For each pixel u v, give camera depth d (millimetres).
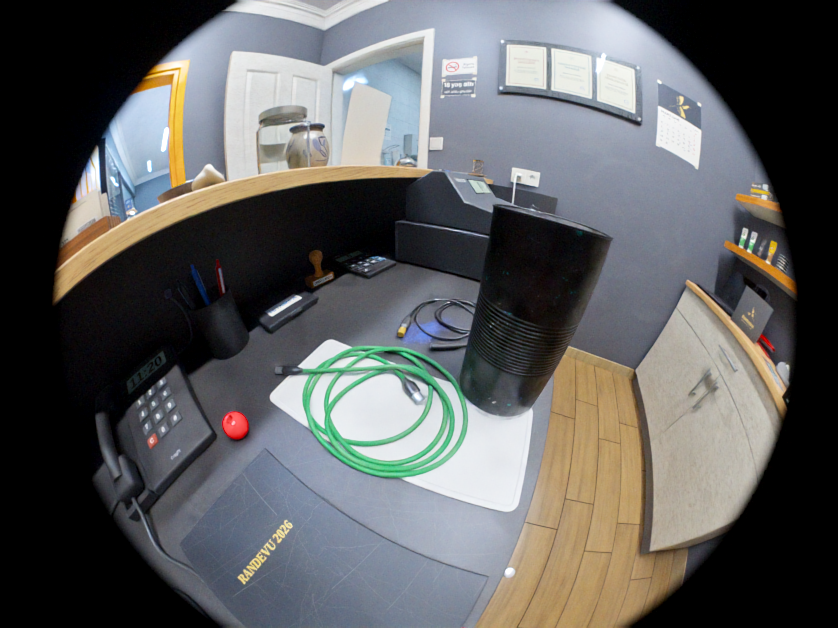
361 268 494
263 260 384
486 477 168
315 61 848
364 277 482
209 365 241
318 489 149
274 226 378
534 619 210
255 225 338
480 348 197
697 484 241
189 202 115
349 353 284
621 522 455
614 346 1157
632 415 923
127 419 92
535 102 695
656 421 694
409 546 117
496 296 165
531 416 221
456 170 1115
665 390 715
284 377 249
